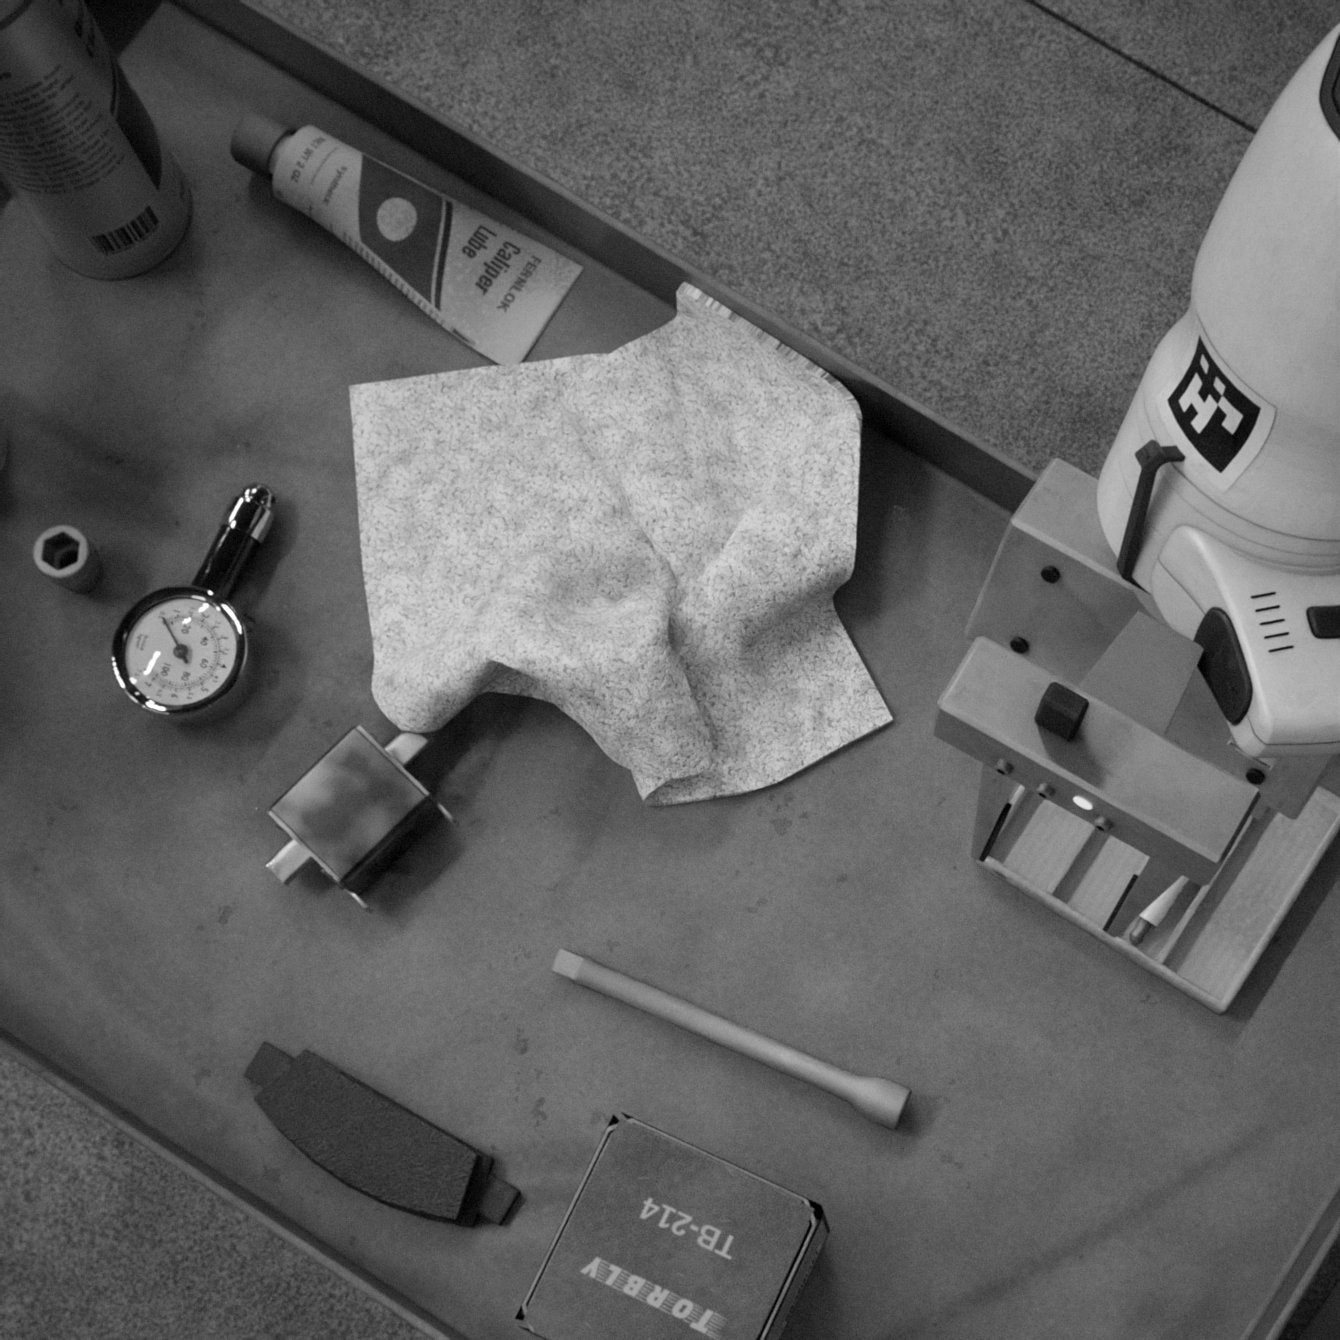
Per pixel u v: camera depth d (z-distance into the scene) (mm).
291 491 1077
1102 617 805
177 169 1085
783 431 1074
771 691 1049
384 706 1037
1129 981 1034
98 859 1045
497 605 1014
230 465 1079
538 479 1073
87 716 1057
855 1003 1033
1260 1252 1012
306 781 1021
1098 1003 1033
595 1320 903
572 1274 906
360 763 1022
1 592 1068
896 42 2038
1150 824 700
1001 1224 1015
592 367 1060
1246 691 718
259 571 1070
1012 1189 1018
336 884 1043
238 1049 1029
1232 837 700
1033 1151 1021
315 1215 1016
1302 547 720
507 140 2021
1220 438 706
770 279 1997
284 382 1087
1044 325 1989
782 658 1052
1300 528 713
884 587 1068
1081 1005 1032
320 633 1064
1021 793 1036
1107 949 1037
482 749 1054
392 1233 1014
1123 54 2039
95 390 1086
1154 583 745
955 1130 1022
